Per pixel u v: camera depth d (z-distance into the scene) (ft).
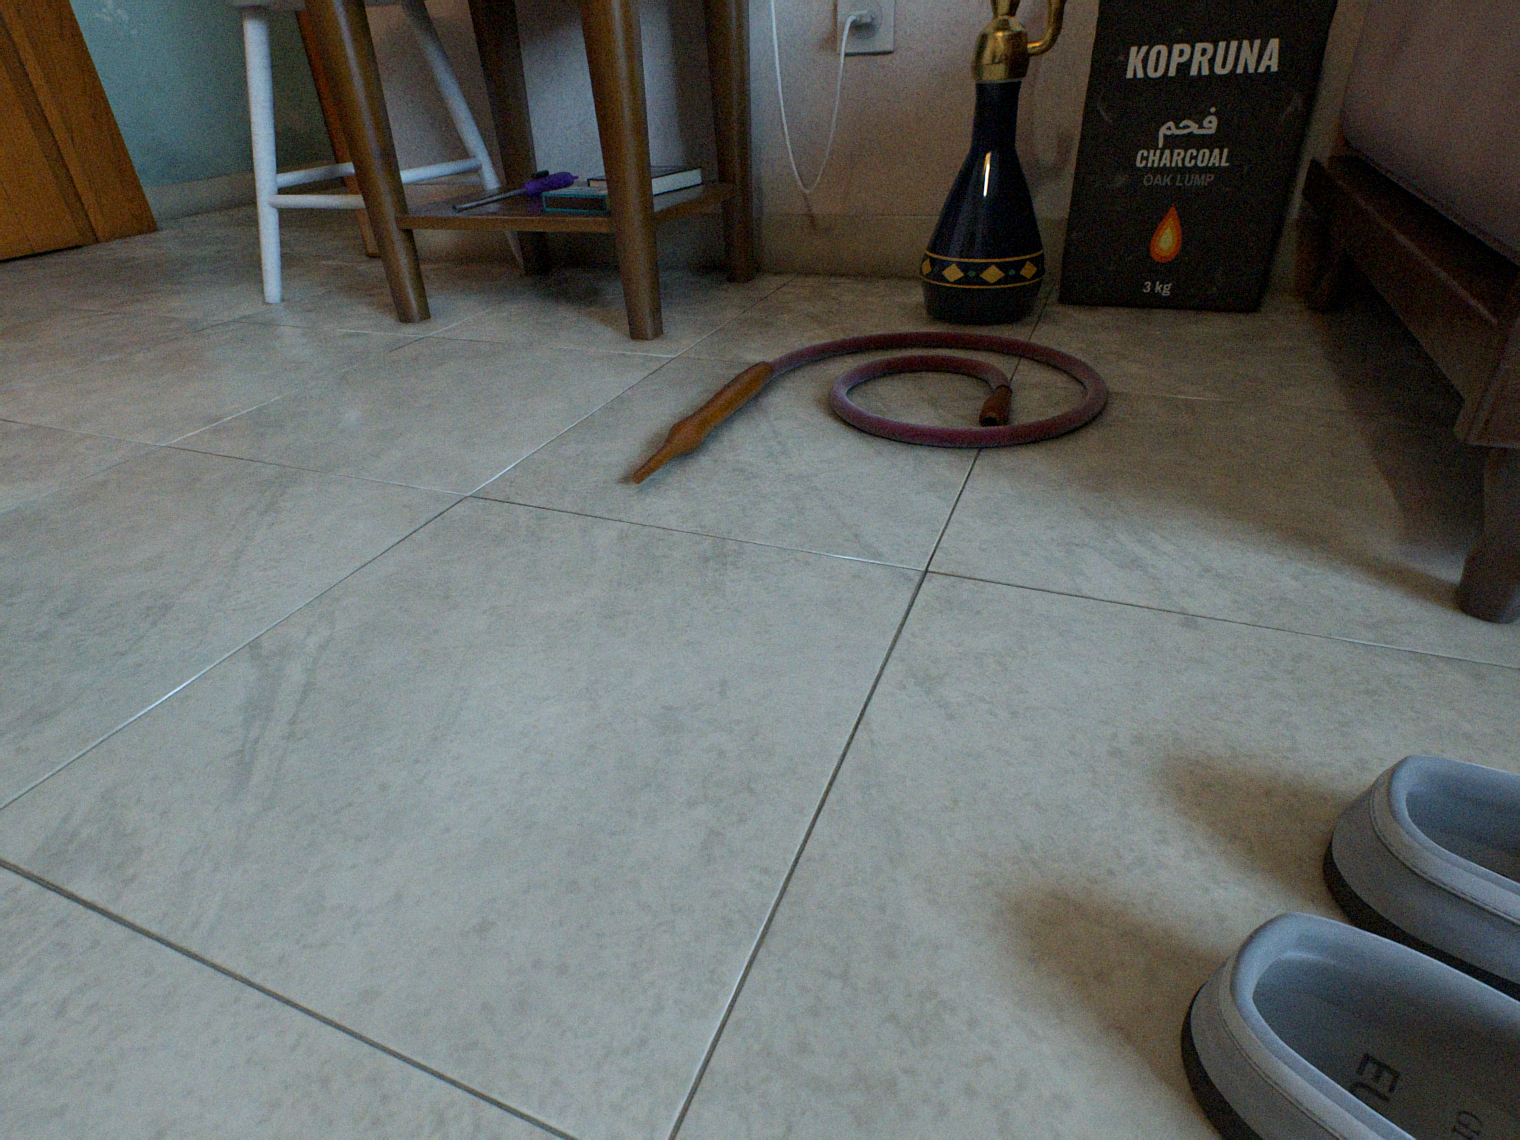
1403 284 1.989
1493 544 1.598
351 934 1.188
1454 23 2.035
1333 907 1.140
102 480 2.644
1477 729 1.407
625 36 3.052
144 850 1.341
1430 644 1.603
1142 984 1.063
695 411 2.873
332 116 5.261
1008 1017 1.036
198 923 1.218
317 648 1.793
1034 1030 1.021
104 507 2.469
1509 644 1.590
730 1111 0.962
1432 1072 0.905
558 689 1.630
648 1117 0.961
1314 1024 0.961
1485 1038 0.865
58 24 6.495
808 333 3.598
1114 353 3.151
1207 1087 0.912
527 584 1.968
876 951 1.121
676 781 1.405
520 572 2.017
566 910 1.202
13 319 4.695
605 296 4.373
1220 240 3.394
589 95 4.592
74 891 1.279
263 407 3.163
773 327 3.706
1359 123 2.783
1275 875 1.187
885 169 4.188
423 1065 1.029
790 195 4.434
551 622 1.828
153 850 1.340
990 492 2.239
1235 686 1.531
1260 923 1.126
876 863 1.242
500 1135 0.951
